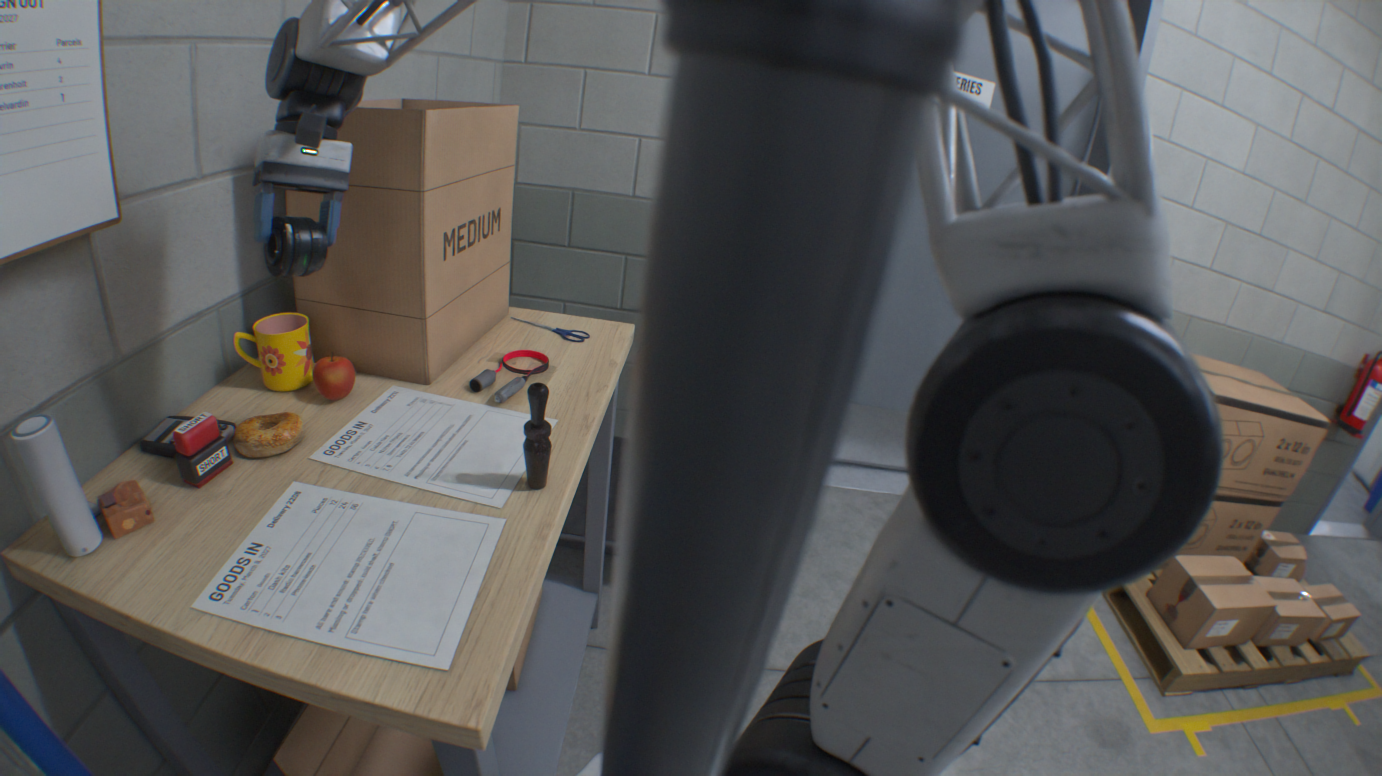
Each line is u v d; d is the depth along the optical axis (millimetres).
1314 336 2007
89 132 437
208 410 728
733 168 100
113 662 525
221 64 658
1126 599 1944
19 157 359
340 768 904
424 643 491
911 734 315
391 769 978
